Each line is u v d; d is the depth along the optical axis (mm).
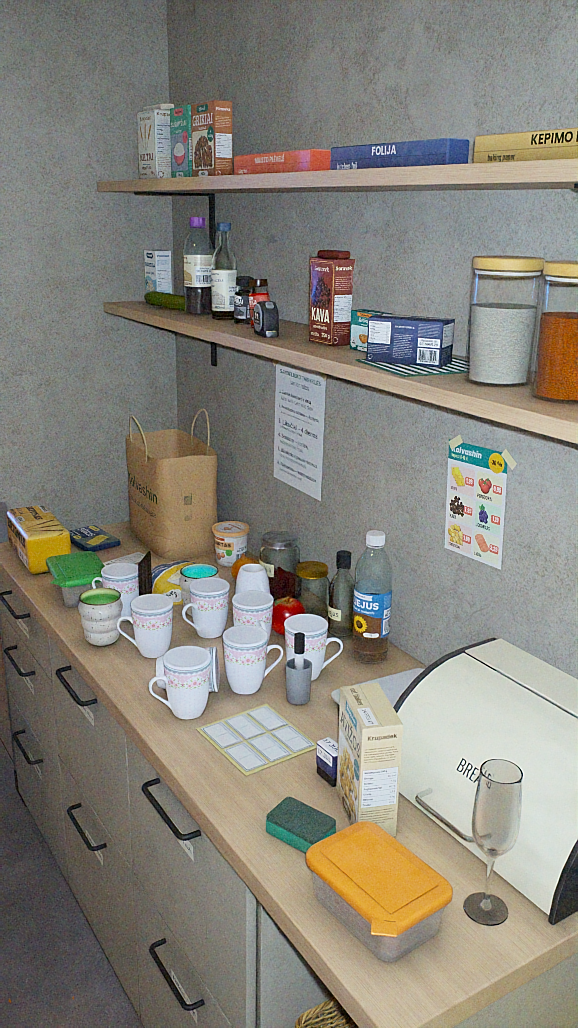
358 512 1910
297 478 2095
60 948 2222
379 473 1823
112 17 2213
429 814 1328
